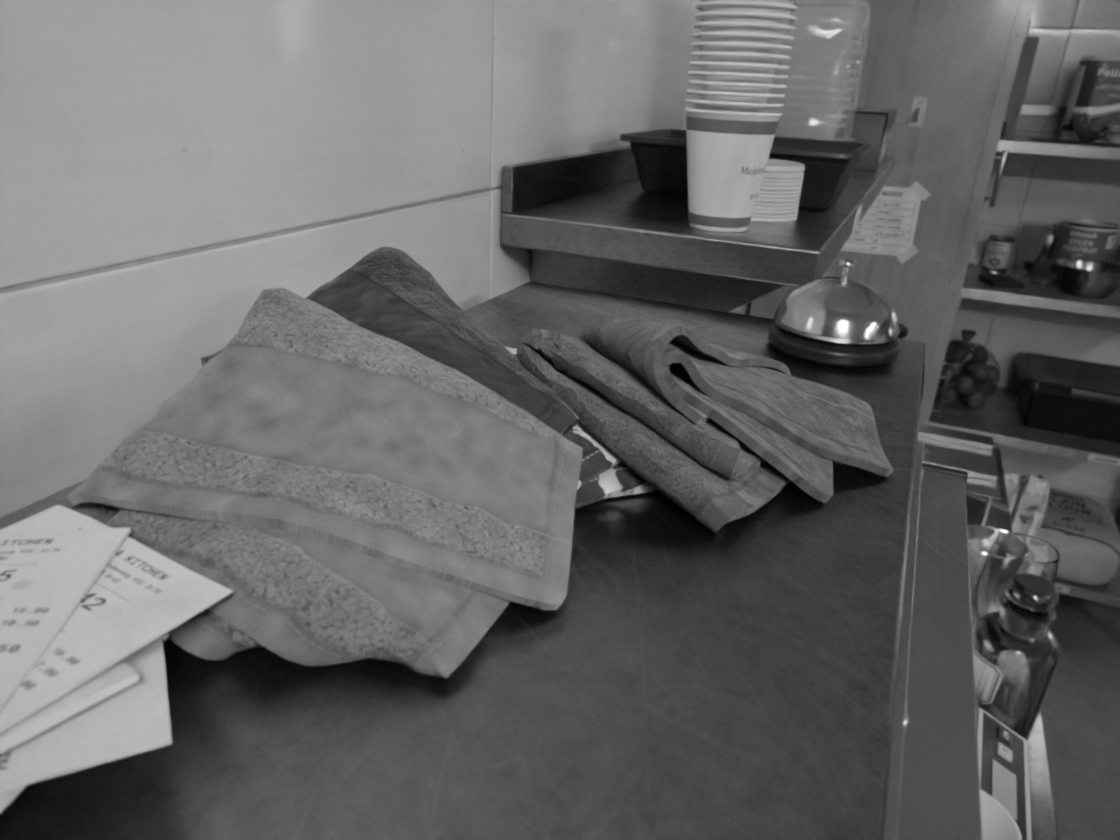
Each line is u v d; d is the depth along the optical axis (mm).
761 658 253
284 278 496
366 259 377
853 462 369
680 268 674
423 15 570
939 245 1778
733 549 312
